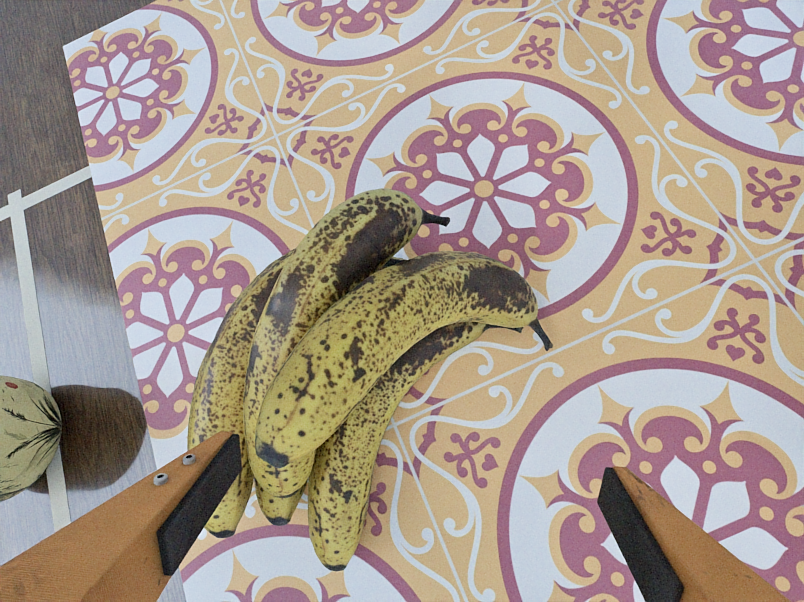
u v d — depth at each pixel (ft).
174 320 1.010
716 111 0.947
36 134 1.248
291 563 0.828
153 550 0.262
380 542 0.814
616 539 0.315
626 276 0.879
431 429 0.856
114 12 1.340
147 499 0.276
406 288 0.612
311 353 0.545
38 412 0.884
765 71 0.955
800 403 0.772
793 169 0.887
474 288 0.687
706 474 0.764
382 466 0.851
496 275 0.723
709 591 0.230
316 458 0.770
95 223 1.127
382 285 0.614
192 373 0.966
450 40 1.110
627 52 1.021
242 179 1.090
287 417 0.510
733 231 0.871
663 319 0.846
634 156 0.947
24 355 1.050
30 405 0.875
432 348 0.799
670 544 0.262
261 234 1.038
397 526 0.817
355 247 0.650
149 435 0.945
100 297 1.062
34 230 1.152
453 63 1.089
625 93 0.992
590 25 1.057
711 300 0.842
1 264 1.137
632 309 0.860
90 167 1.178
